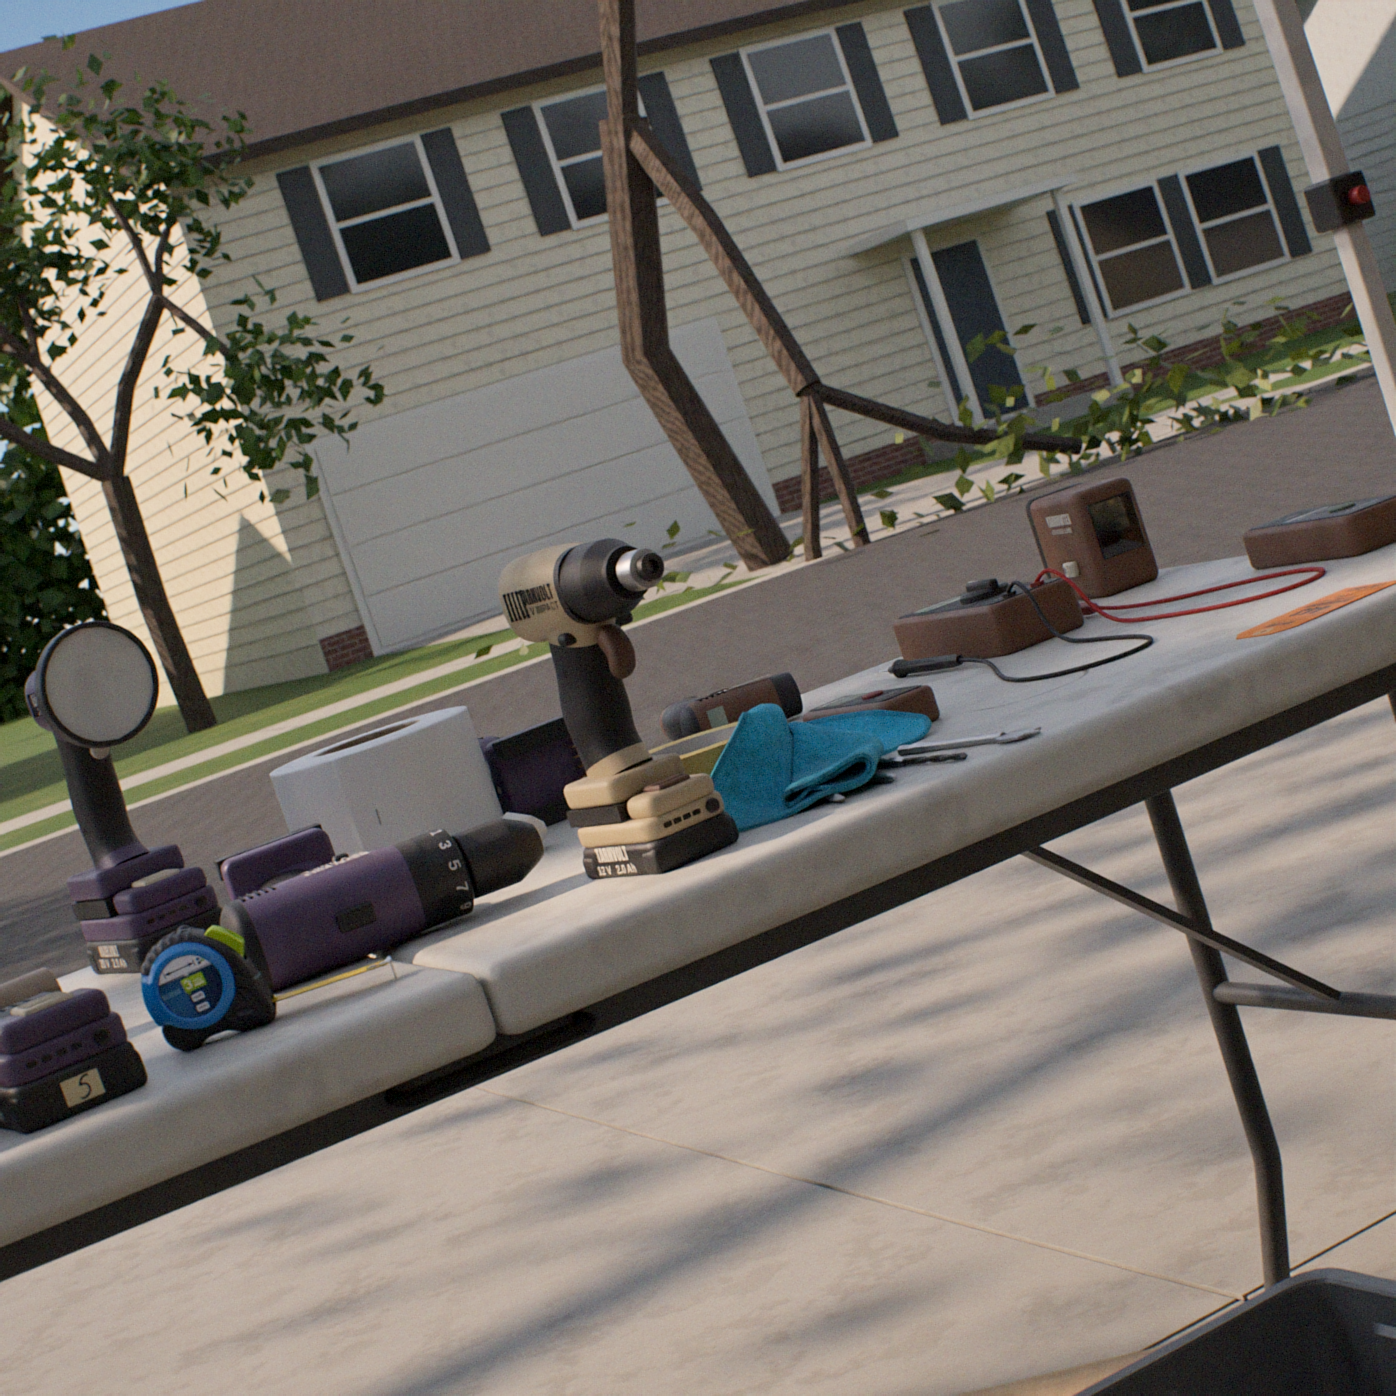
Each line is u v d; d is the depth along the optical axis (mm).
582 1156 3992
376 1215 4036
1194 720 1625
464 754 1894
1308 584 1886
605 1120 4171
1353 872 4146
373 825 1855
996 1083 3640
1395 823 4384
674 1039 4593
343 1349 3386
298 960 1568
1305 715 1718
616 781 1565
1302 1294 2155
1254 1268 2631
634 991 1518
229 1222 4299
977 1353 2659
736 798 1641
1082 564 2258
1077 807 1644
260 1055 1387
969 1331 2729
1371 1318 2099
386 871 1590
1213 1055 3421
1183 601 2036
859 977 4599
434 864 1600
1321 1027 3379
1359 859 4219
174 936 1462
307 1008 1484
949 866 1605
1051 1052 3703
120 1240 4418
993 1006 4078
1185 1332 2527
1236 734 1695
